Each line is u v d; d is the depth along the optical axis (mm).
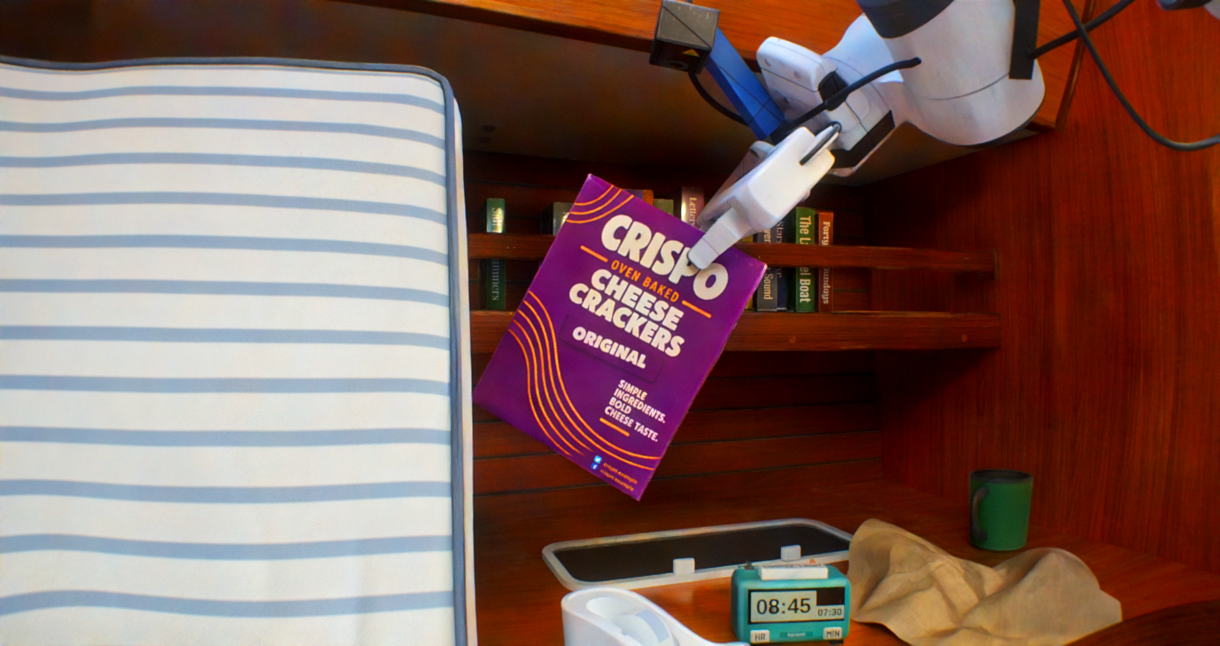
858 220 1387
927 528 993
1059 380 948
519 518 1051
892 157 1158
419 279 330
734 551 890
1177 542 728
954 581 688
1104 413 867
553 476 1080
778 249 965
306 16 619
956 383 1149
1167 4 411
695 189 967
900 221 1286
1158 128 766
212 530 262
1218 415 690
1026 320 1010
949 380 1164
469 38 680
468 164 1104
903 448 1273
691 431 1182
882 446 1330
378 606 273
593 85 813
